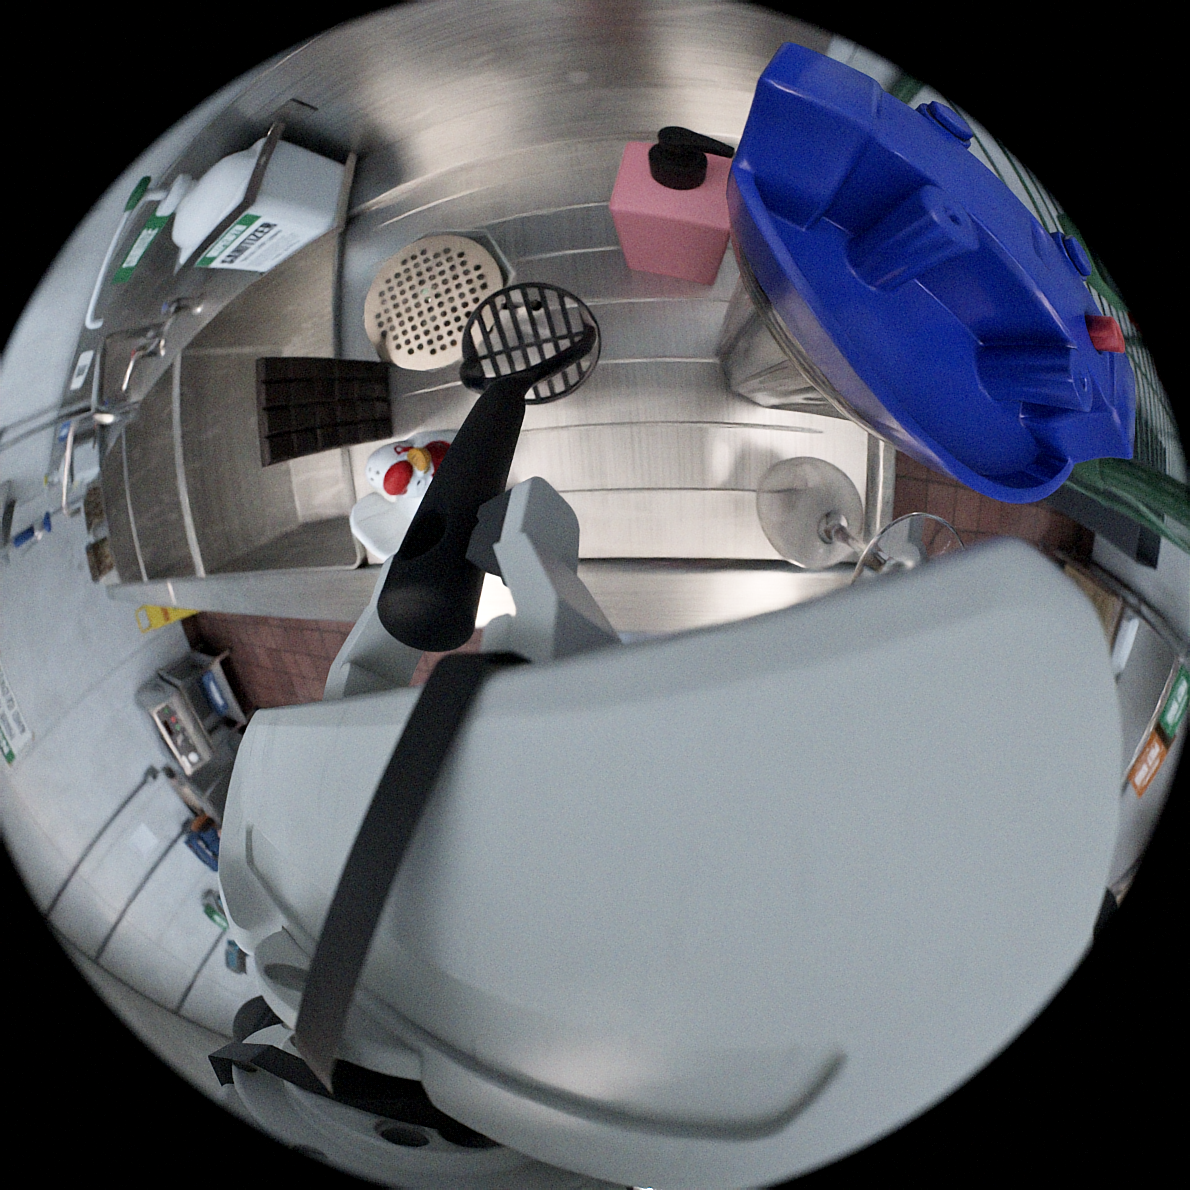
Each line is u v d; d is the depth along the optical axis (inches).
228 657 84.85
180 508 29.51
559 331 12.32
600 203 9.59
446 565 3.13
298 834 2.23
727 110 5.35
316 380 10.09
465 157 8.45
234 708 81.71
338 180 7.89
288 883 2.23
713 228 6.26
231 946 38.67
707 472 13.46
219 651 85.47
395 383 14.07
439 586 2.97
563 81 5.08
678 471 13.66
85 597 40.95
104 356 6.30
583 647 2.34
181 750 59.62
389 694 2.30
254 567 20.33
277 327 19.97
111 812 35.71
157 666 67.56
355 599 18.15
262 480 26.27
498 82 4.71
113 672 50.07
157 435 23.64
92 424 15.91
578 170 8.91
